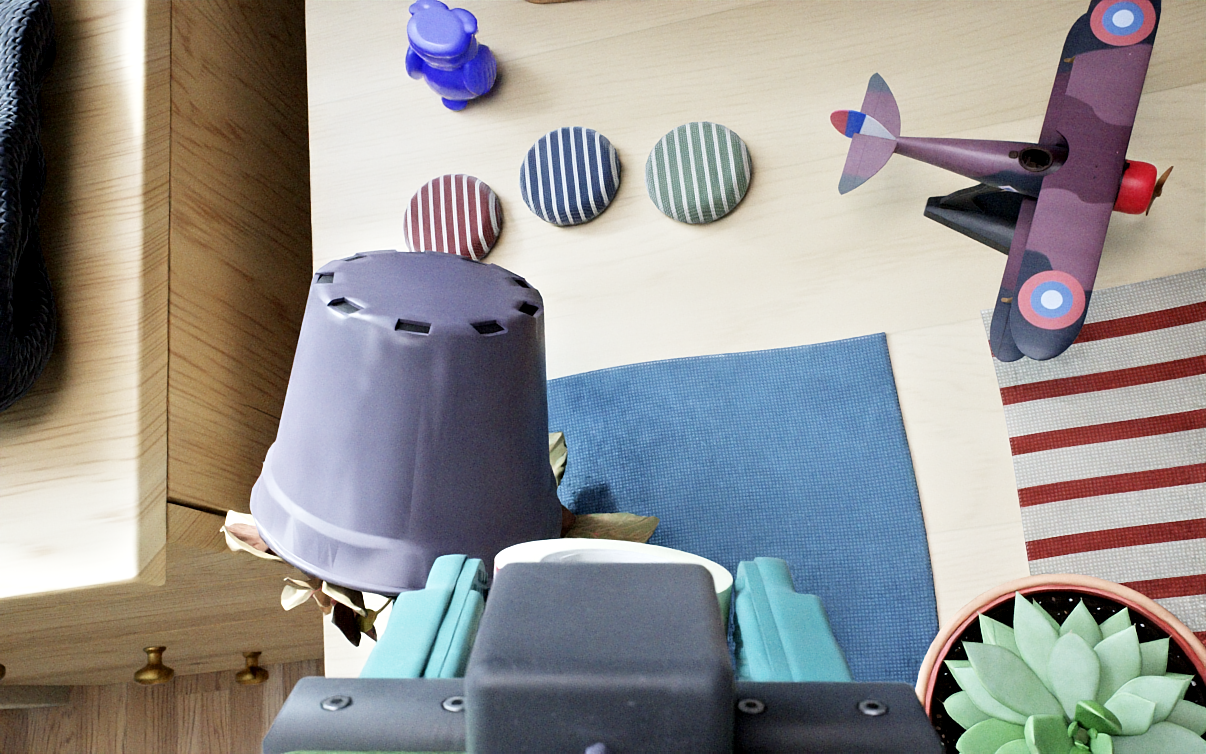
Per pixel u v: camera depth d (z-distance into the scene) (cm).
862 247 50.4
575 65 56.3
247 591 66.3
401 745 15.3
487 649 13.3
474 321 37.2
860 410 48.5
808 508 48.0
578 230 54.0
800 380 49.4
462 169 56.4
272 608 75.5
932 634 45.5
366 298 37.6
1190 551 44.1
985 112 50.6
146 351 49.0
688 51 55.0
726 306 51.2
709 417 50.1
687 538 49.0
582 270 53.4
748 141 53.0
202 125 56.6
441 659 20.0
